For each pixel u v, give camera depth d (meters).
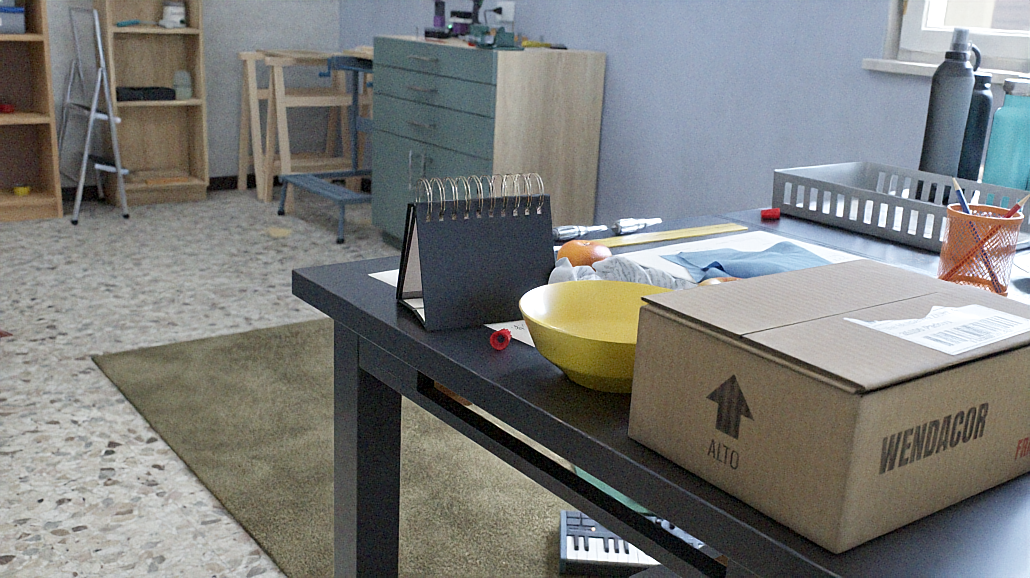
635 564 1.910
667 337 0.690
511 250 0.975
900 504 0.621
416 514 2.112
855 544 0.603
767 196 3.260
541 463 0.891
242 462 2.295
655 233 1.375
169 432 2.426
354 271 1.127
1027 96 1.591
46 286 3.520
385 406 1.171
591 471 0.741
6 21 4.209
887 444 0.593
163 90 4.730
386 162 4.139
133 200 4.790
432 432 2.506
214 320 3.268
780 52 3.144
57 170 4.428
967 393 0.633
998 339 0.654
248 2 5.085
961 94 1.685
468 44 3.656
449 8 4.561
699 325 0.666
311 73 5.392
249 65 4.978
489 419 2.598
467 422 0.967
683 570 0.750
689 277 1.176
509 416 0.816
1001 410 0.666
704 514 0.652
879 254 1.339
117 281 3.621
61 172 4.582
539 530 2.076
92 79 4.728
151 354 2.918
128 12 4.722
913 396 0.596
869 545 0.608
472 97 3.588
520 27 4.167
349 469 1.187
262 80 5.236
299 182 4.588
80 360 2.873
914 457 0.616
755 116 3.256
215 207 4.858
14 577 1.837
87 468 2.254
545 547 2.010
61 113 4.684
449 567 1.923
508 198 0.973
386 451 1.190
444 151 3.780
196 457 2.306
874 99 2.903
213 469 2.254
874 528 0.610
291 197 4.829
